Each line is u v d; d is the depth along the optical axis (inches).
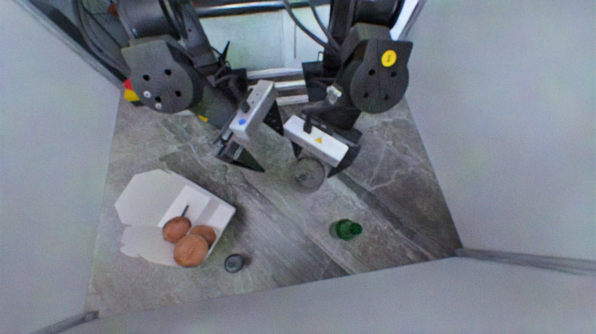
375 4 8.82
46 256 17.88
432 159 26.05
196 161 25.91
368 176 25.66
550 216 14.83
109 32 50.44
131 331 15.30
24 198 16.91
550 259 14.56
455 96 21.44
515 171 16.75
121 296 20.86
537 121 14.85
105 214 23.54
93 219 22.66
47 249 18.02
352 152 11.54
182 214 22.57
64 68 21.65
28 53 18.54
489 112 18.19
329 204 24.40
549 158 14.45
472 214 21.32
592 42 11.76
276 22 40.14
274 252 22.53
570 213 13.72
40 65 19.40
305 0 36.47
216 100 11.49
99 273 21.52
